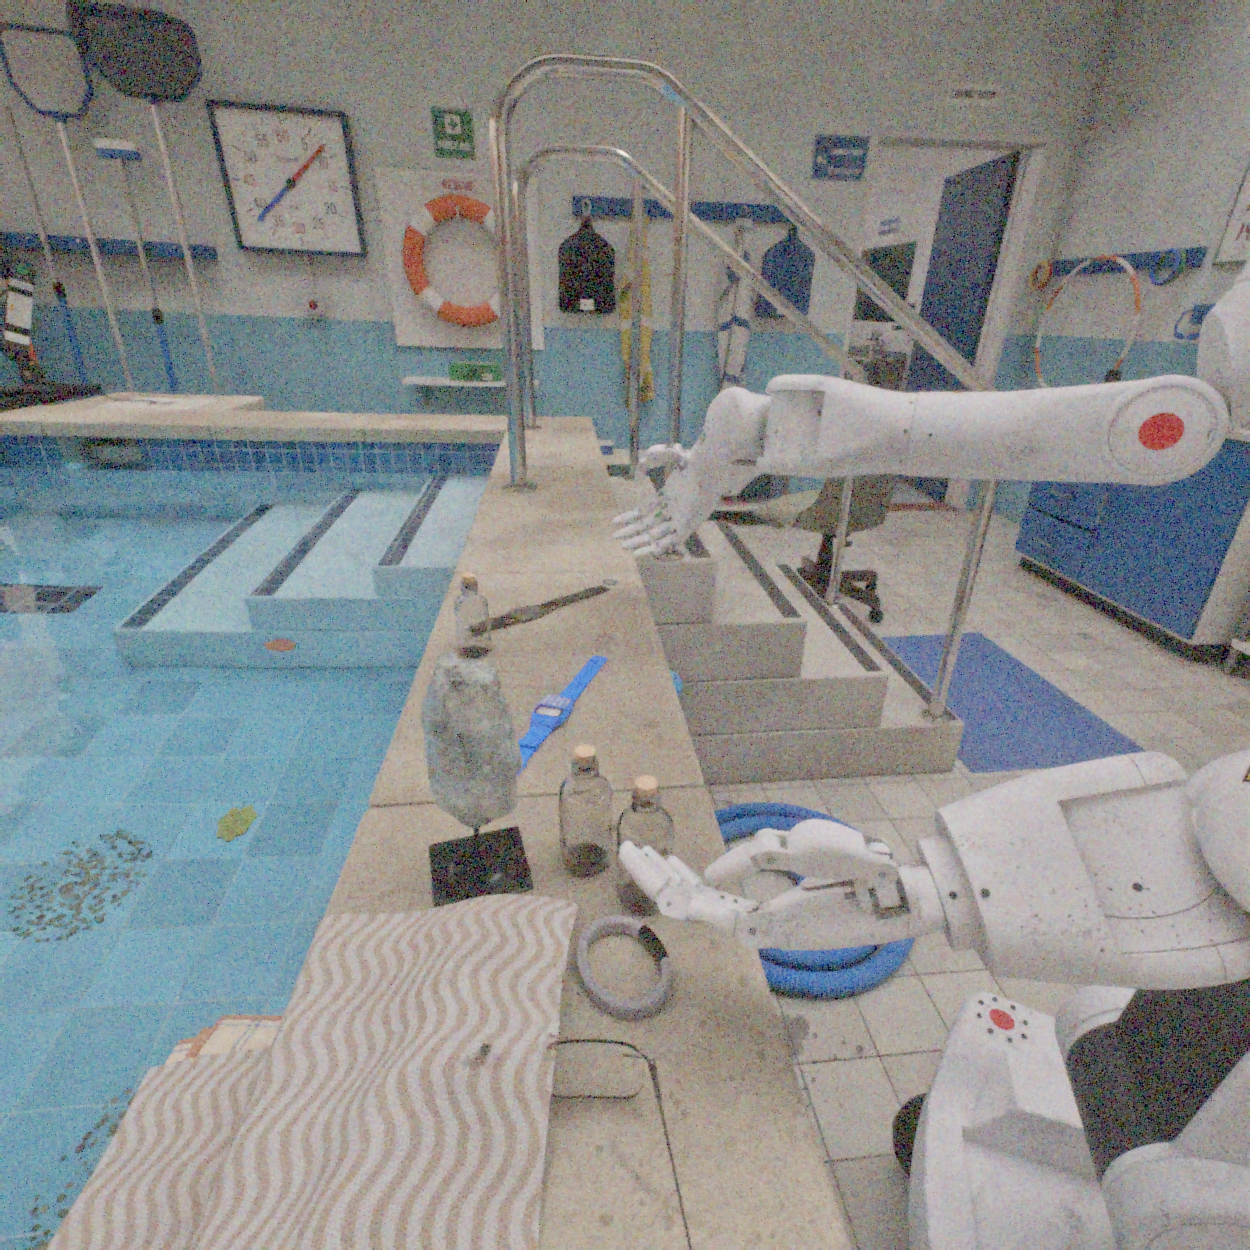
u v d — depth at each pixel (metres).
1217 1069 0.554
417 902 0.495
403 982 0.417
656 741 0.682
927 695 2.122
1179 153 3.350
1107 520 3.063
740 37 3.533
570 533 1.291
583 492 1.572
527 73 1.268
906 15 3.589
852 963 1.424
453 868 0.520
